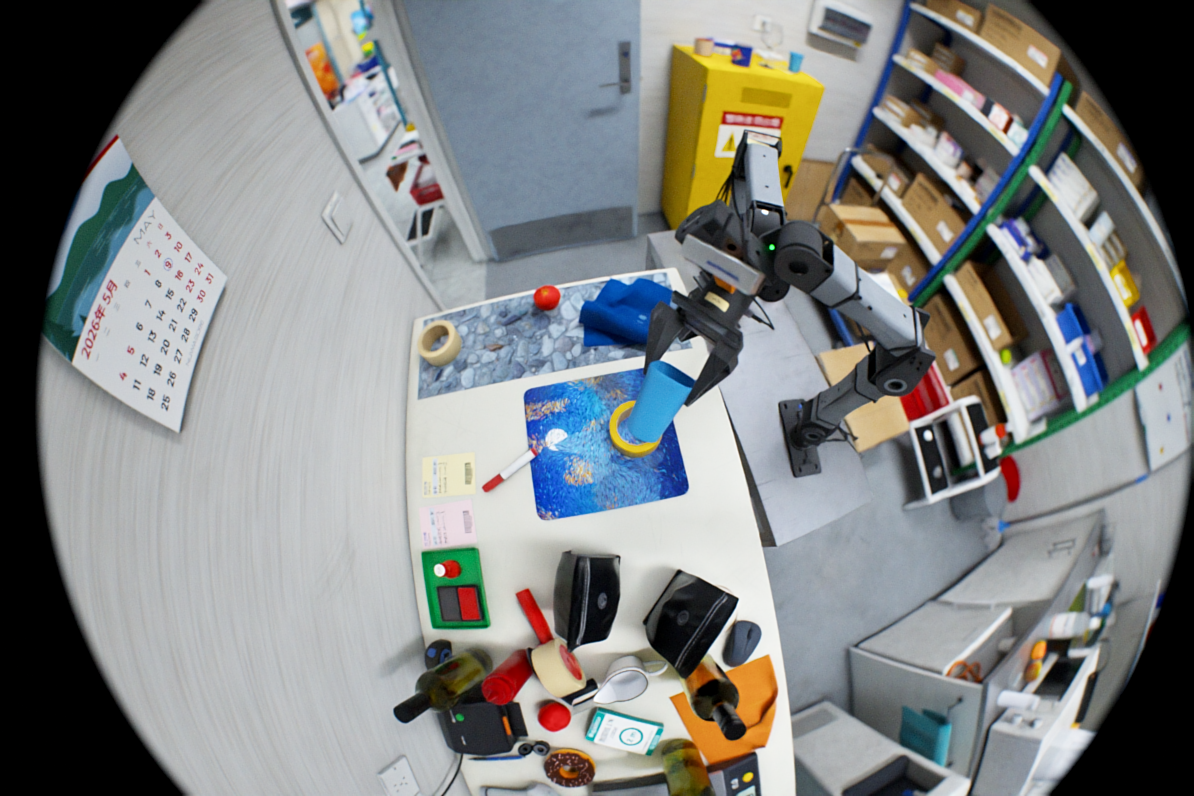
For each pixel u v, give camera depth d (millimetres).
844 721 838
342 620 384
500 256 1921
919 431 1300
